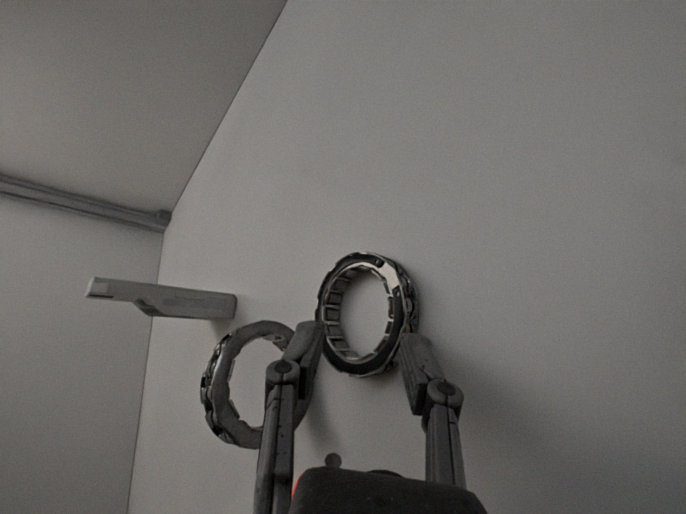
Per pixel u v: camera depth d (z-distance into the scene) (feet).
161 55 1.480
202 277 1.426
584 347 0.339
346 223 0.707
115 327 1.864
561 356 0.352
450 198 0.512
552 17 0.451
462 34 0.574
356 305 0.622
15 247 1.739
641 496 0.284
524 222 0.416
